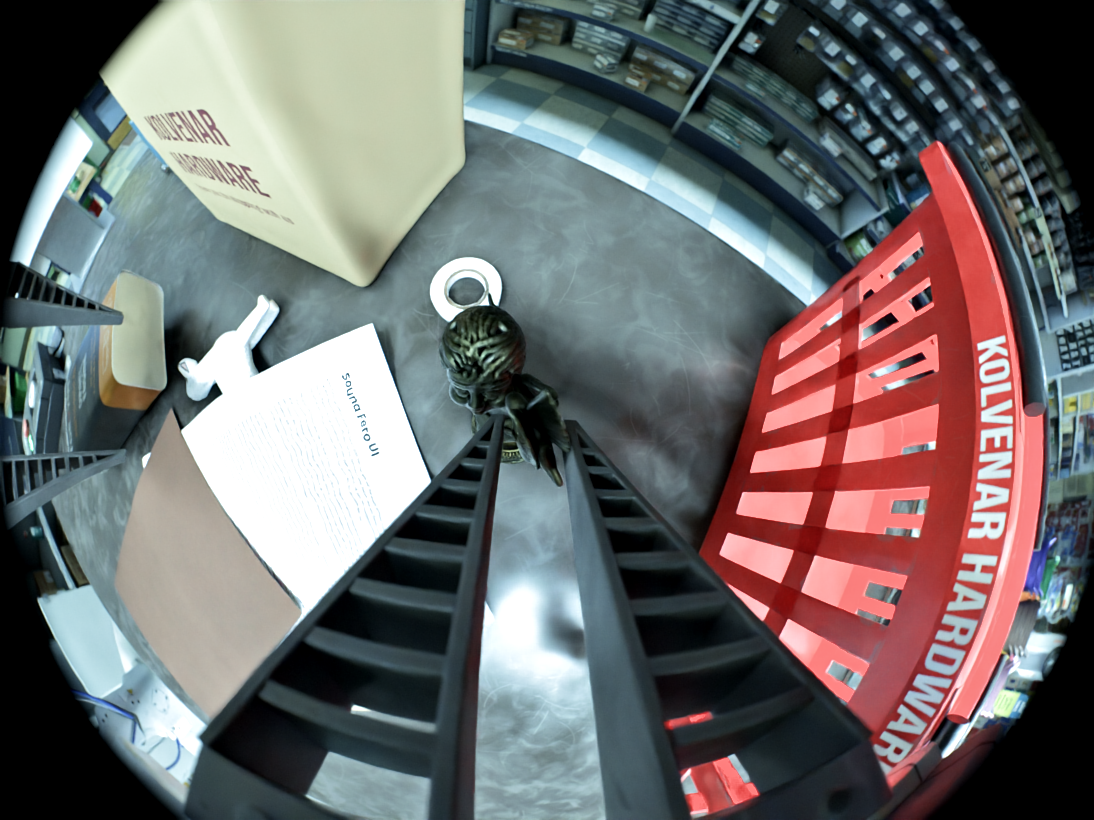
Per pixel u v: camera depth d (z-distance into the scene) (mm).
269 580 185
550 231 260
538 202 262
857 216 1205
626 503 78
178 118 59
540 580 227
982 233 50
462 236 249
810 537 140
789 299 292
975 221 52
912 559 73
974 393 64
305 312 223
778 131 1253
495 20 1010
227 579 178
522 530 230
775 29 699
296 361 190
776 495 259
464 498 75
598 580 56
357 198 161
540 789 195
